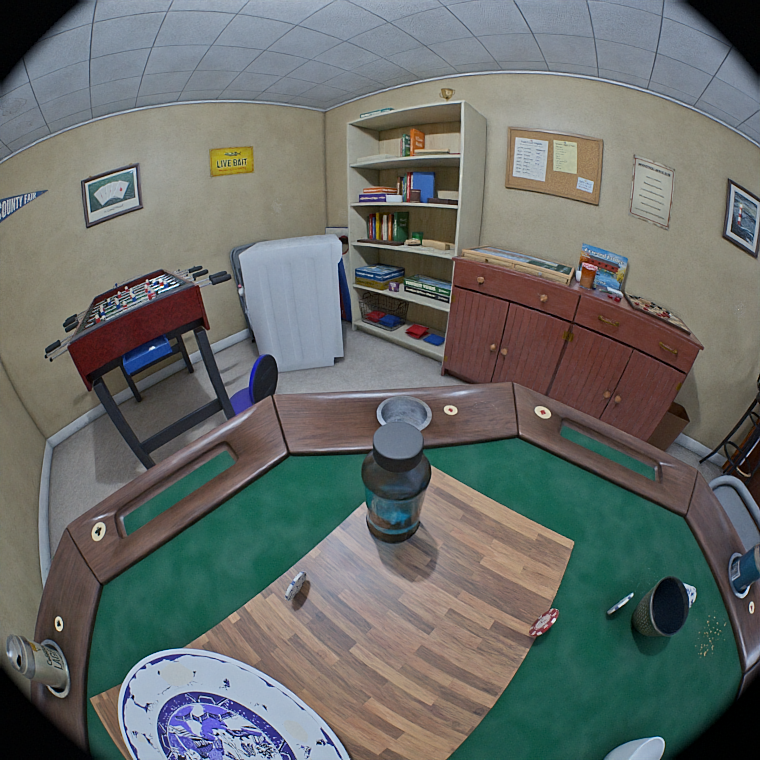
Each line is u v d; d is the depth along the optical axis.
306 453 0.404
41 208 0.542
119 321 0.678
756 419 0.620
